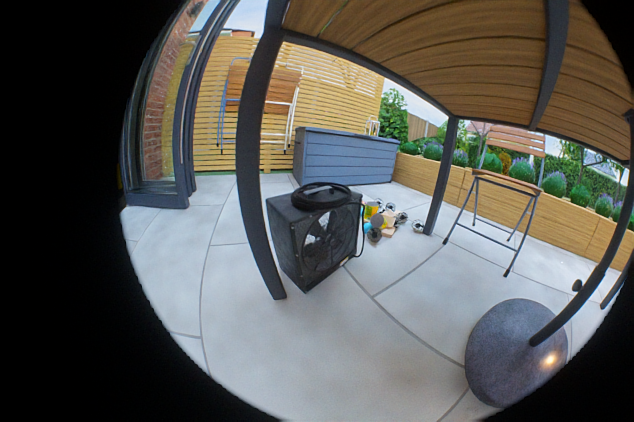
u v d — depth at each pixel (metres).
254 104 0.186
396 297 0.414
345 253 0.534
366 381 0.112
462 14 0.114
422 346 0.224
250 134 0.197
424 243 0.769
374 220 0.759
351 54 0.291
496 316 0.243
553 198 0.696
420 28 0.178
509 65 0.184
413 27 0.179
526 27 0.070
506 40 0.123
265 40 0.147
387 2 0.125
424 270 0.561
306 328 0.234
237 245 0.417
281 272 0.402
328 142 1.264
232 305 0.177
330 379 0.100
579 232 0.427
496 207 1.119
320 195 0.465
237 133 0.179
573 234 0.479
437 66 0.303
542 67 0.123
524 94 0.251
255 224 0.235
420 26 0.172
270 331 0.175
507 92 0.290
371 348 0.217
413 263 0.604
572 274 0.256
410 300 0.403
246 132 0.191
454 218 1.141
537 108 0.244
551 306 0.177
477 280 0.481
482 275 0.508
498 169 1.233
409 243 0.758
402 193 1.618
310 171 1.221
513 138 0.716
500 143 0.771
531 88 0.208
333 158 1.339
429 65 0.308
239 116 0.173
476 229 0.971
